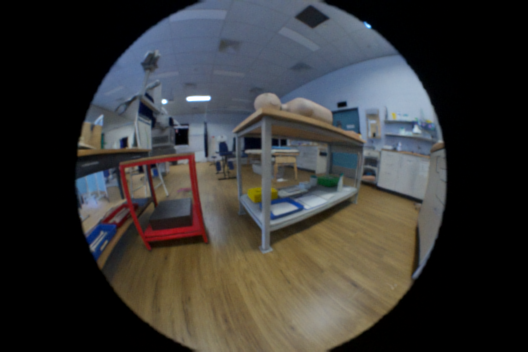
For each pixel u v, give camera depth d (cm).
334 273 47.6
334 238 79.3
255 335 18.2
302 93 398.7
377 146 197.9
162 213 70.1
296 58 225.2
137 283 23.5
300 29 110.4
